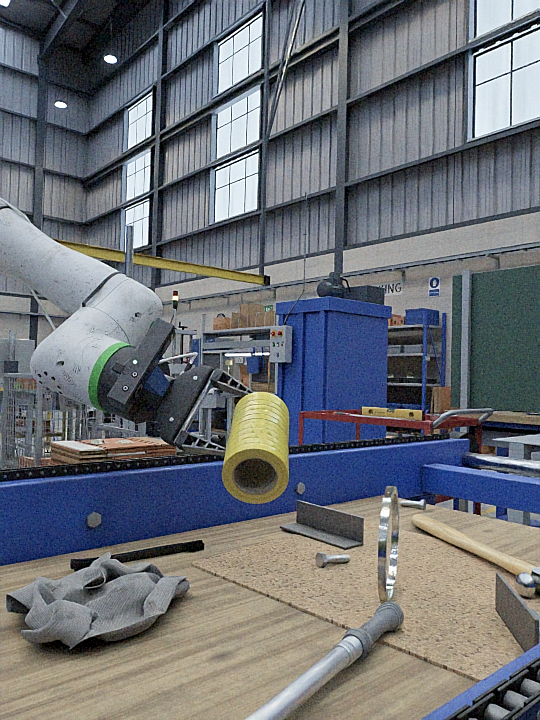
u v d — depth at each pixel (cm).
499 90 790.9
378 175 921.0
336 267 983.1
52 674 45.8
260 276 915.1
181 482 89.3
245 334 849.6
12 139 1709.3
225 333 860.1
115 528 82.0
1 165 1691.5
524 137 761.2
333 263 989.2
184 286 1351.8
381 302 555.0
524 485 113.3
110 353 79.1
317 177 1055.1
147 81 1571.3
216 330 841.3
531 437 236.6
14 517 73.0
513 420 289.7
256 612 58.8
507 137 778.4
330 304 500.5
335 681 45.8
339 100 991.9
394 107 929.8
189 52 1410.7
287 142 1121.8
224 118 1287.9
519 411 321.4
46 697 42.6
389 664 48.8
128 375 70.3
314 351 514.0
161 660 48.5
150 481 85.7
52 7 1651.4
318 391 504.3
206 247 1323.1
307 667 47.9
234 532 88.6
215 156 1307.6
